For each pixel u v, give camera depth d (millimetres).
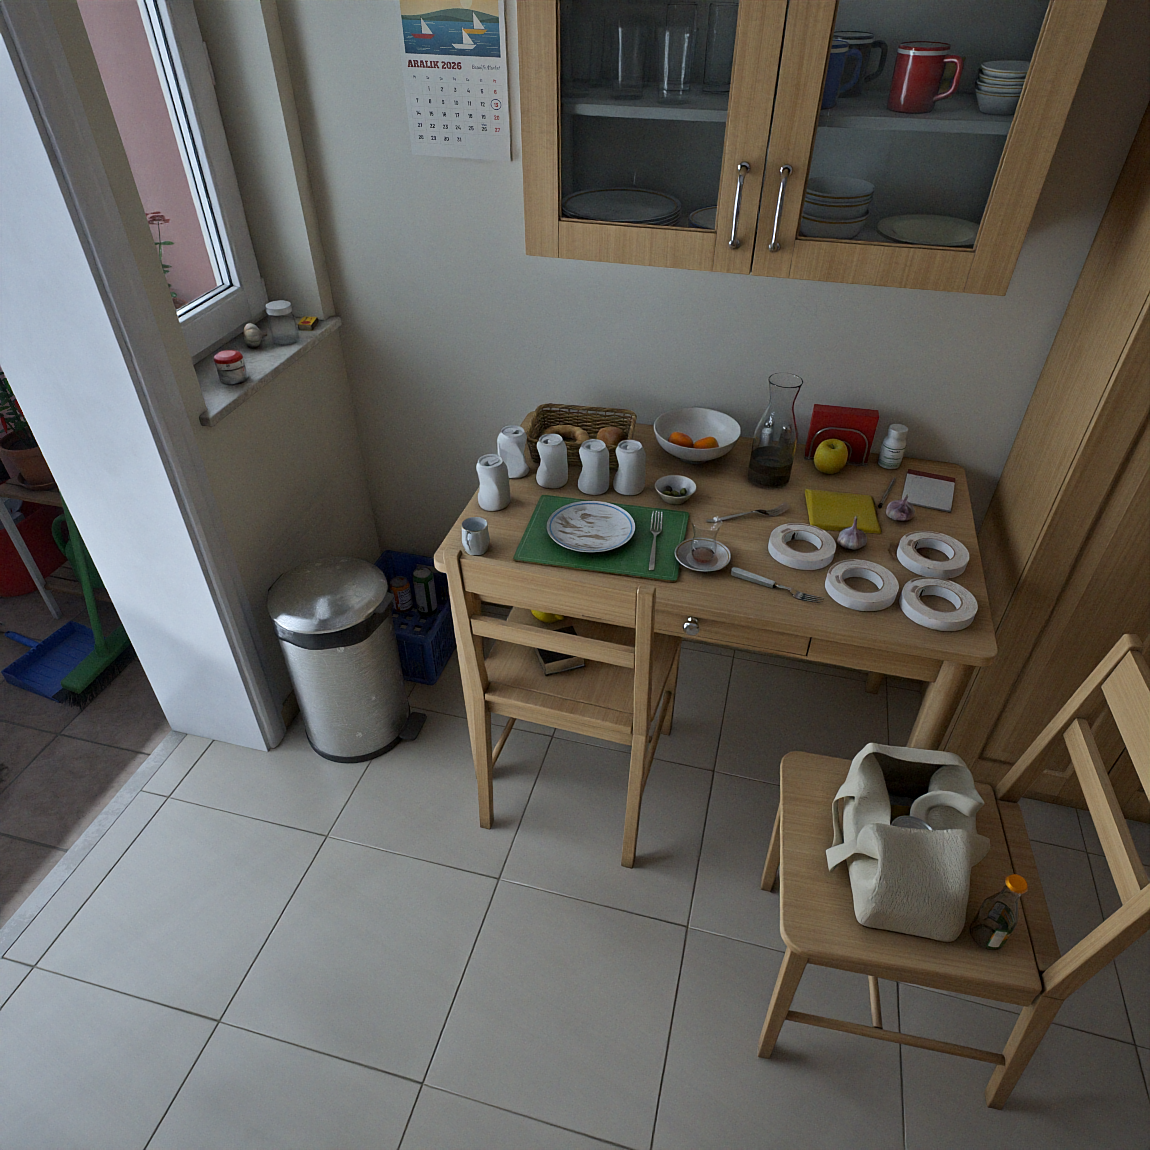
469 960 1819
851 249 1497
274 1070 1650
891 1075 1644
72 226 1400
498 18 1700
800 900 1432
